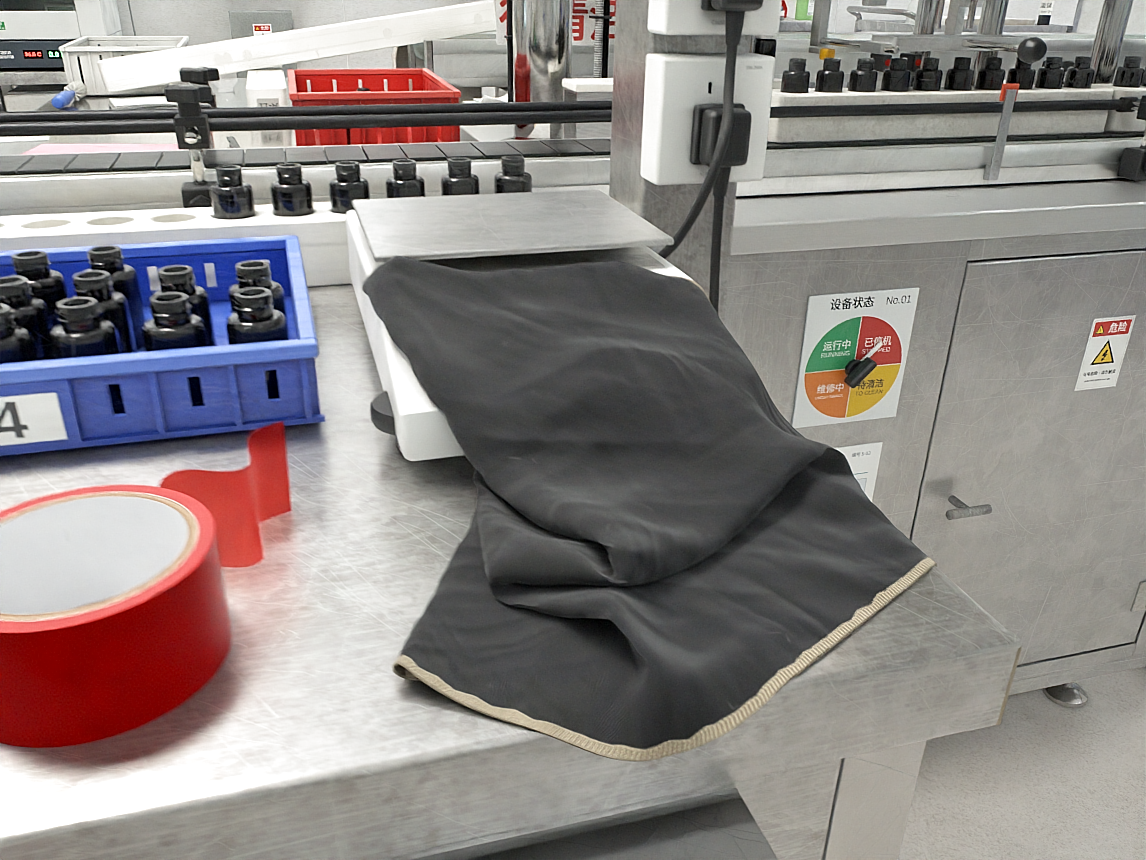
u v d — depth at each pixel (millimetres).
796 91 1026
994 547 1205
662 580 367
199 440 473
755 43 1198
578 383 431
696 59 648
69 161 872
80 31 3246
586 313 485
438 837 301
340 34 1685
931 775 1338
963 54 1984
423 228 552
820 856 375
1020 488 1173
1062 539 1234
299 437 478
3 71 3241
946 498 1145
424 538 395
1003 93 1030
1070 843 1236
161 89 1723
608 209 604
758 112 676
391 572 372
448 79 1722
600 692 309
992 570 1222
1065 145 1090
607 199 631
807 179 1017
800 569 372
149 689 292
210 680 314
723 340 481
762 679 317
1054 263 1039
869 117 1045
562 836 322
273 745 288
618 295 497
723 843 320
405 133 1147
